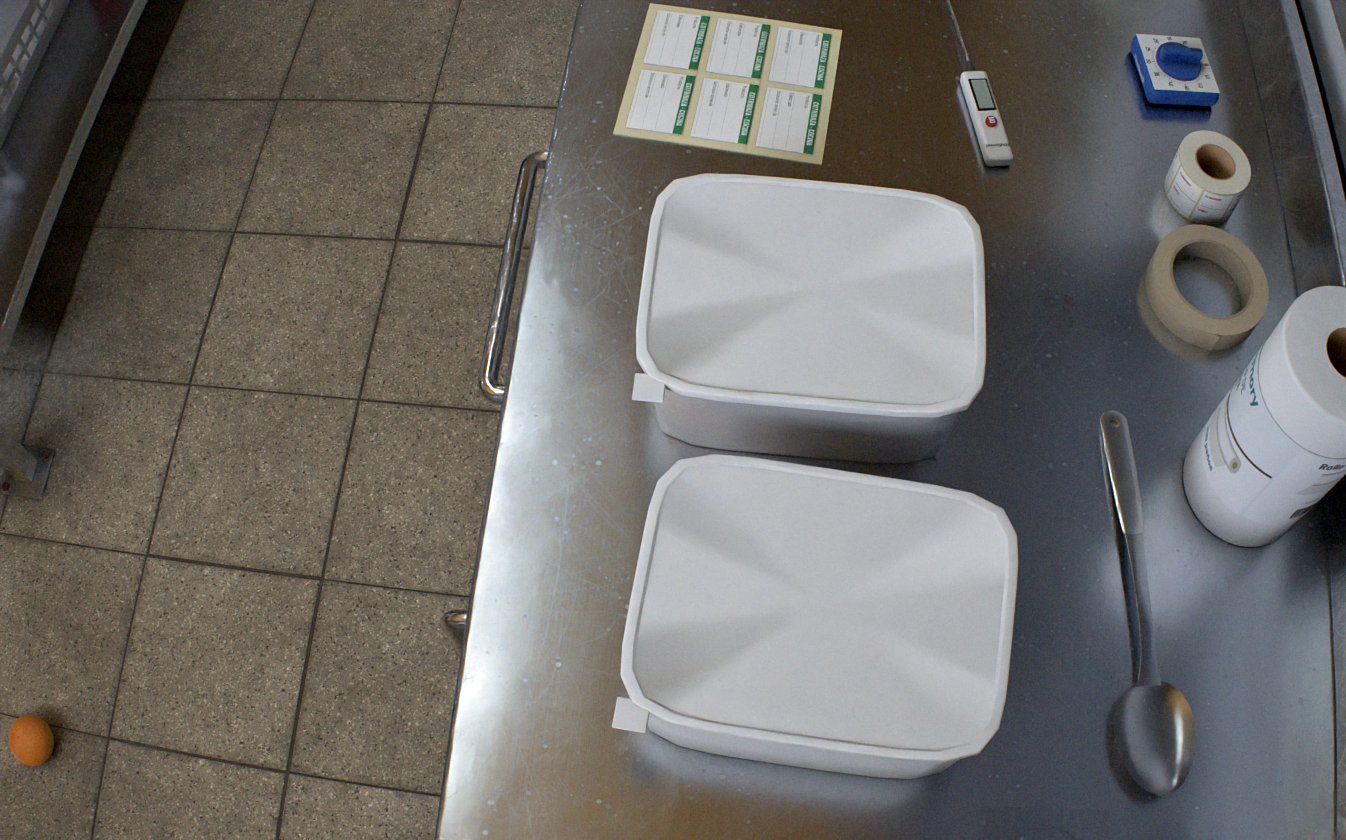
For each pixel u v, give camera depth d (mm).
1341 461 832
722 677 845
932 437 1021
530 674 951
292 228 2205
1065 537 992
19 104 2046
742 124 1161
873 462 1021
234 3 2453
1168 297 1056
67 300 2155
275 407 2056
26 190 1968
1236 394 901
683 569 877
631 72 1190
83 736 1817
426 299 2138
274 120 2312
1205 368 1055
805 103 1171
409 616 1907
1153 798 900
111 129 2321
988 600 865
